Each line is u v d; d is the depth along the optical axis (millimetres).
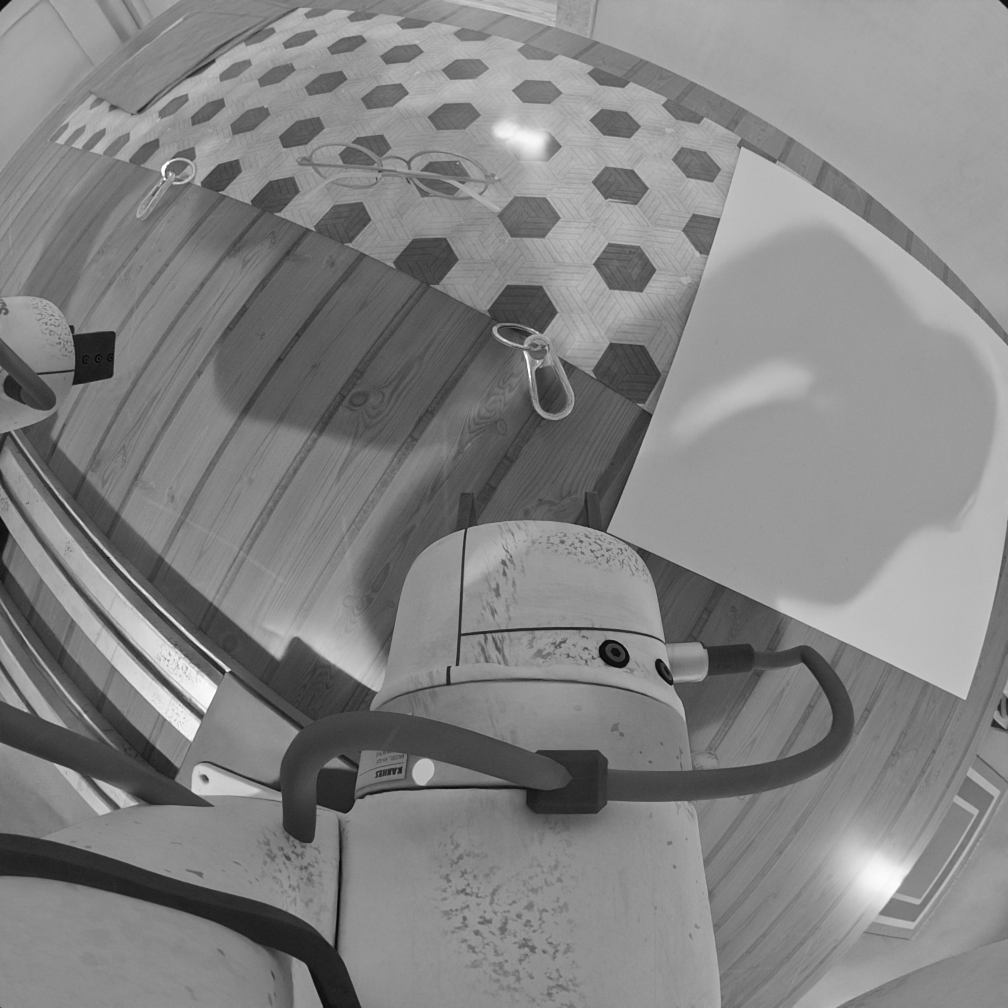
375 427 264
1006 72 139
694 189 286
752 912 231
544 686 85
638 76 302
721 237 279
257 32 314
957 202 335
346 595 253
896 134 324
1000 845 853
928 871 854
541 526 133
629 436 265
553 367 255
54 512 218
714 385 266
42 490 225
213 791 190
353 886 55
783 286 276
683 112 297
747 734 247
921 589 254
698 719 248
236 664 243
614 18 398
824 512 259
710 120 296
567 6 397
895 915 837
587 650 105
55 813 853
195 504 258
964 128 244
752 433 264
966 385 273
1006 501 263
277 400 265
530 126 290
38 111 482
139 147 293
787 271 278
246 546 255
